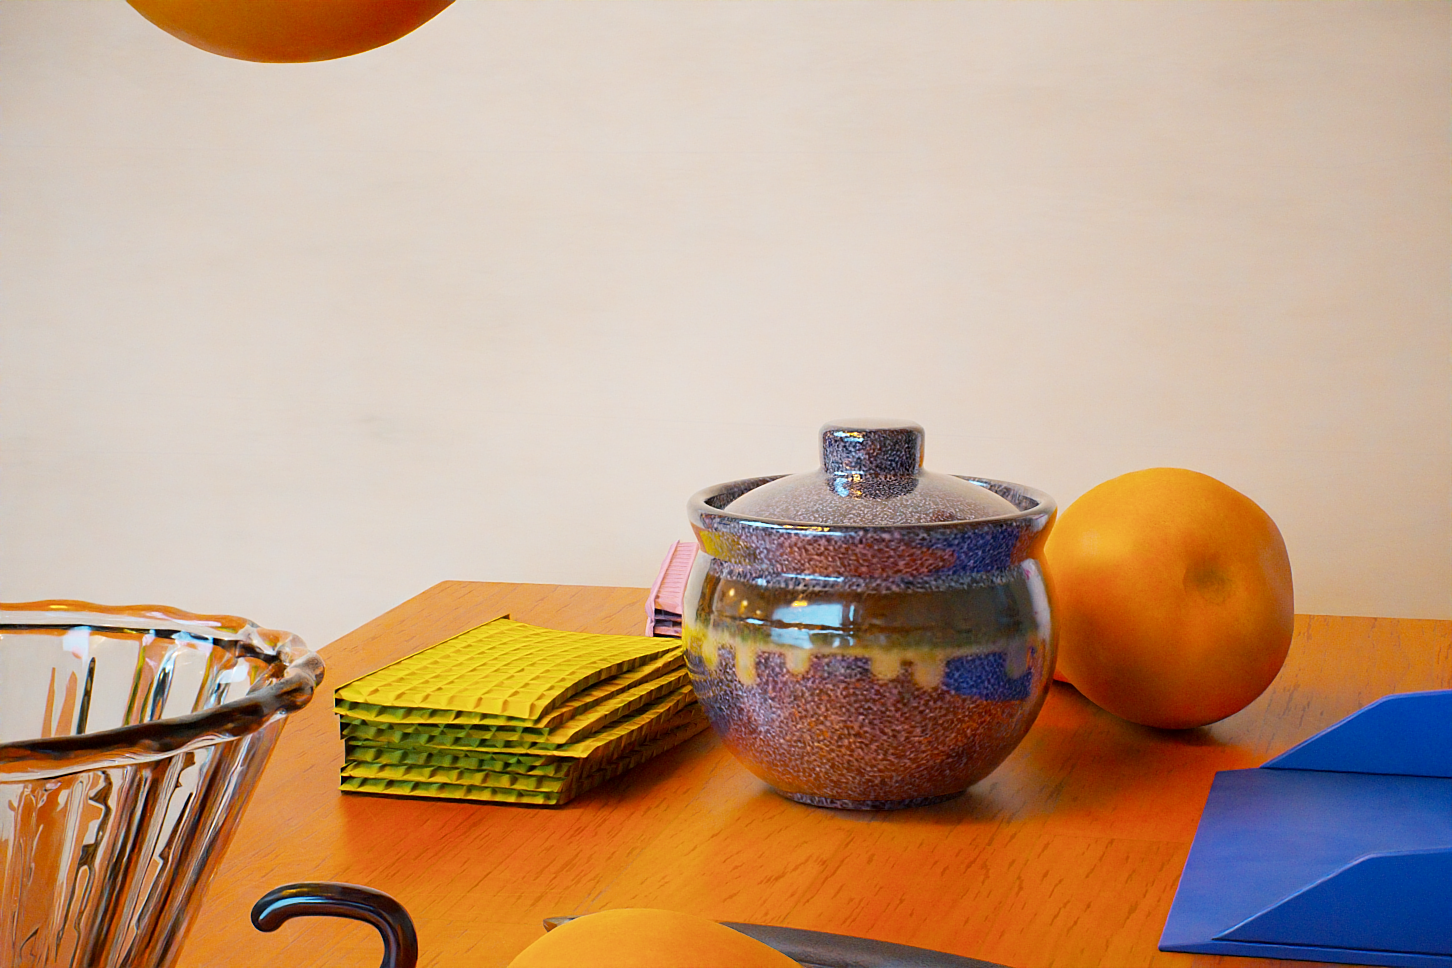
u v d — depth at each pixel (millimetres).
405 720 747
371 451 1129
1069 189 1063
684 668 810
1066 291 1068
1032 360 1074
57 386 1150
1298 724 834
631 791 761
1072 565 804
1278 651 810
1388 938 623
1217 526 803
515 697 748
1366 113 1039
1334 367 1054
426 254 1113
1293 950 628
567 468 1115
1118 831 725
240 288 1130
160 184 1130
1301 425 1059
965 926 650
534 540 1122
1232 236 1054
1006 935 644
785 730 726
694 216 1091
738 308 1093
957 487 745
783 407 1095
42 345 1149
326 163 1116
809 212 1082
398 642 940
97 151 1132
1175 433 1068
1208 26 1045
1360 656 921
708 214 1090
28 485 1158
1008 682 728
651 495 1110
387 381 1124
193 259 1131
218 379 1137
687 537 1110
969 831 724
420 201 1111
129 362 1143
